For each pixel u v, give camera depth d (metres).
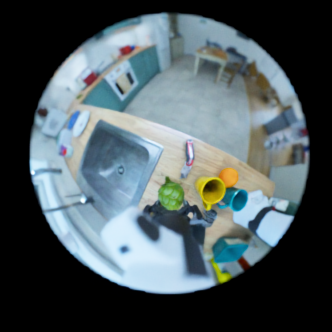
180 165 0.309
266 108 1.281
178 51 1.767
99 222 0.234
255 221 0.129
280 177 0.677
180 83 1.568
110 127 0.375
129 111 1.498
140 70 1.170
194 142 0.322
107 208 0.289
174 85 1.563
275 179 0.784
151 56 1.091
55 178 0.206
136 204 0.286
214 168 0.295
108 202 0.312
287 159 0.916
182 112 1.379
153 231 0.053
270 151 1.061
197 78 1.590
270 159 1.029
